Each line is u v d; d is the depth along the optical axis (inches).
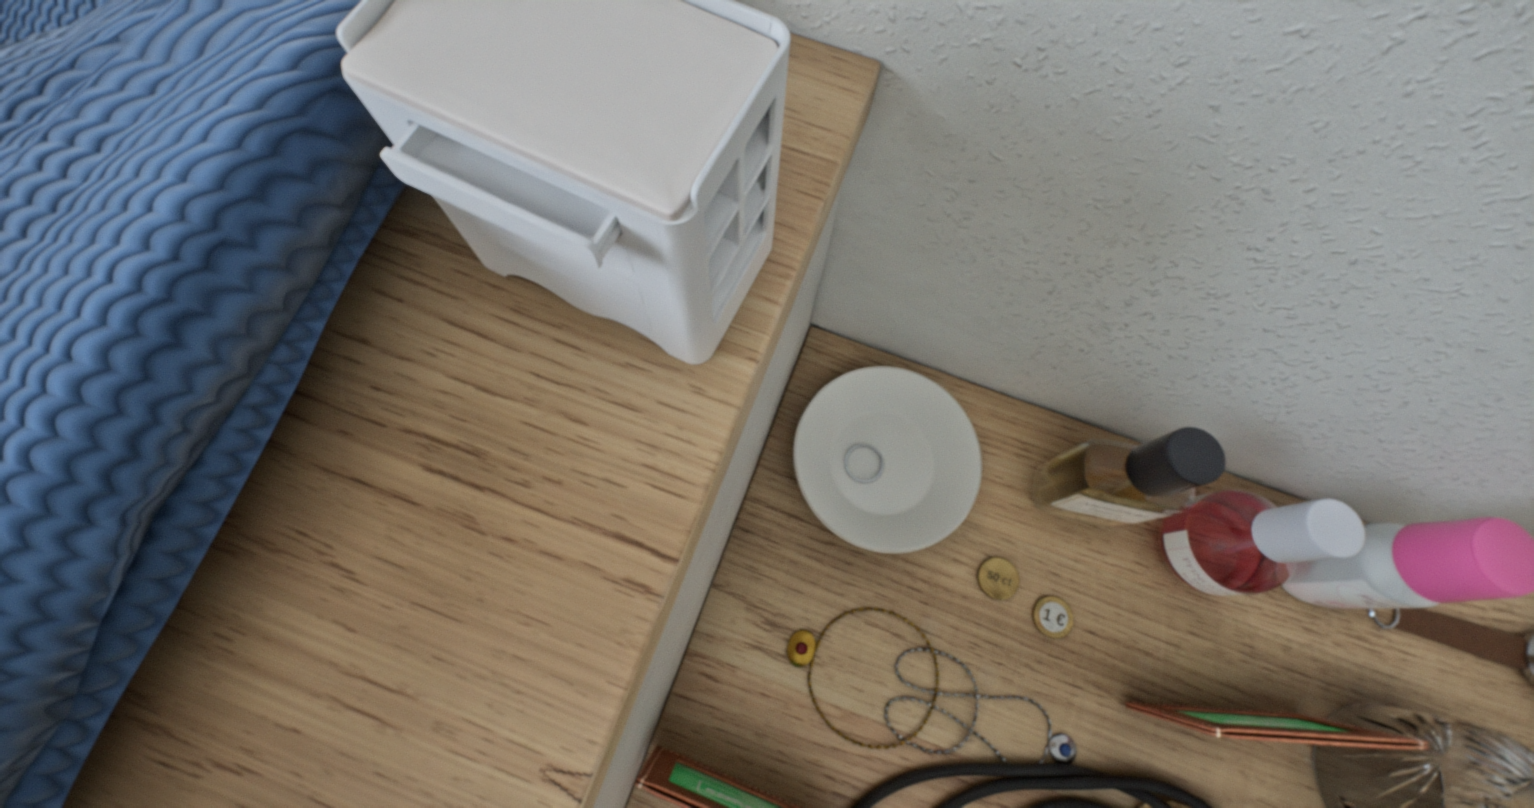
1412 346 9.79
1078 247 10.40
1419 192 7.54
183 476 5.41
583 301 6.68
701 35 4.80
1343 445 12.87
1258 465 14.84
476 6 4.79
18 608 4.34
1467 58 6.13
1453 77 6.33
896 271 12.88
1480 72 6.20
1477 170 7.06
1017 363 14.50
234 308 5.16
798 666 13.69
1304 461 13.96
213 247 4.83
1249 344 11.07
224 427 5.61
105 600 4.66
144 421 4.62
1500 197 7.24
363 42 4.67
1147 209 9.19
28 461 4.40
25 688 4.43
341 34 4.59
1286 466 14.43
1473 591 11.17
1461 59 6.16
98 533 4.53
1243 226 8.86
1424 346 9.71
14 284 4.92
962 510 14.00
